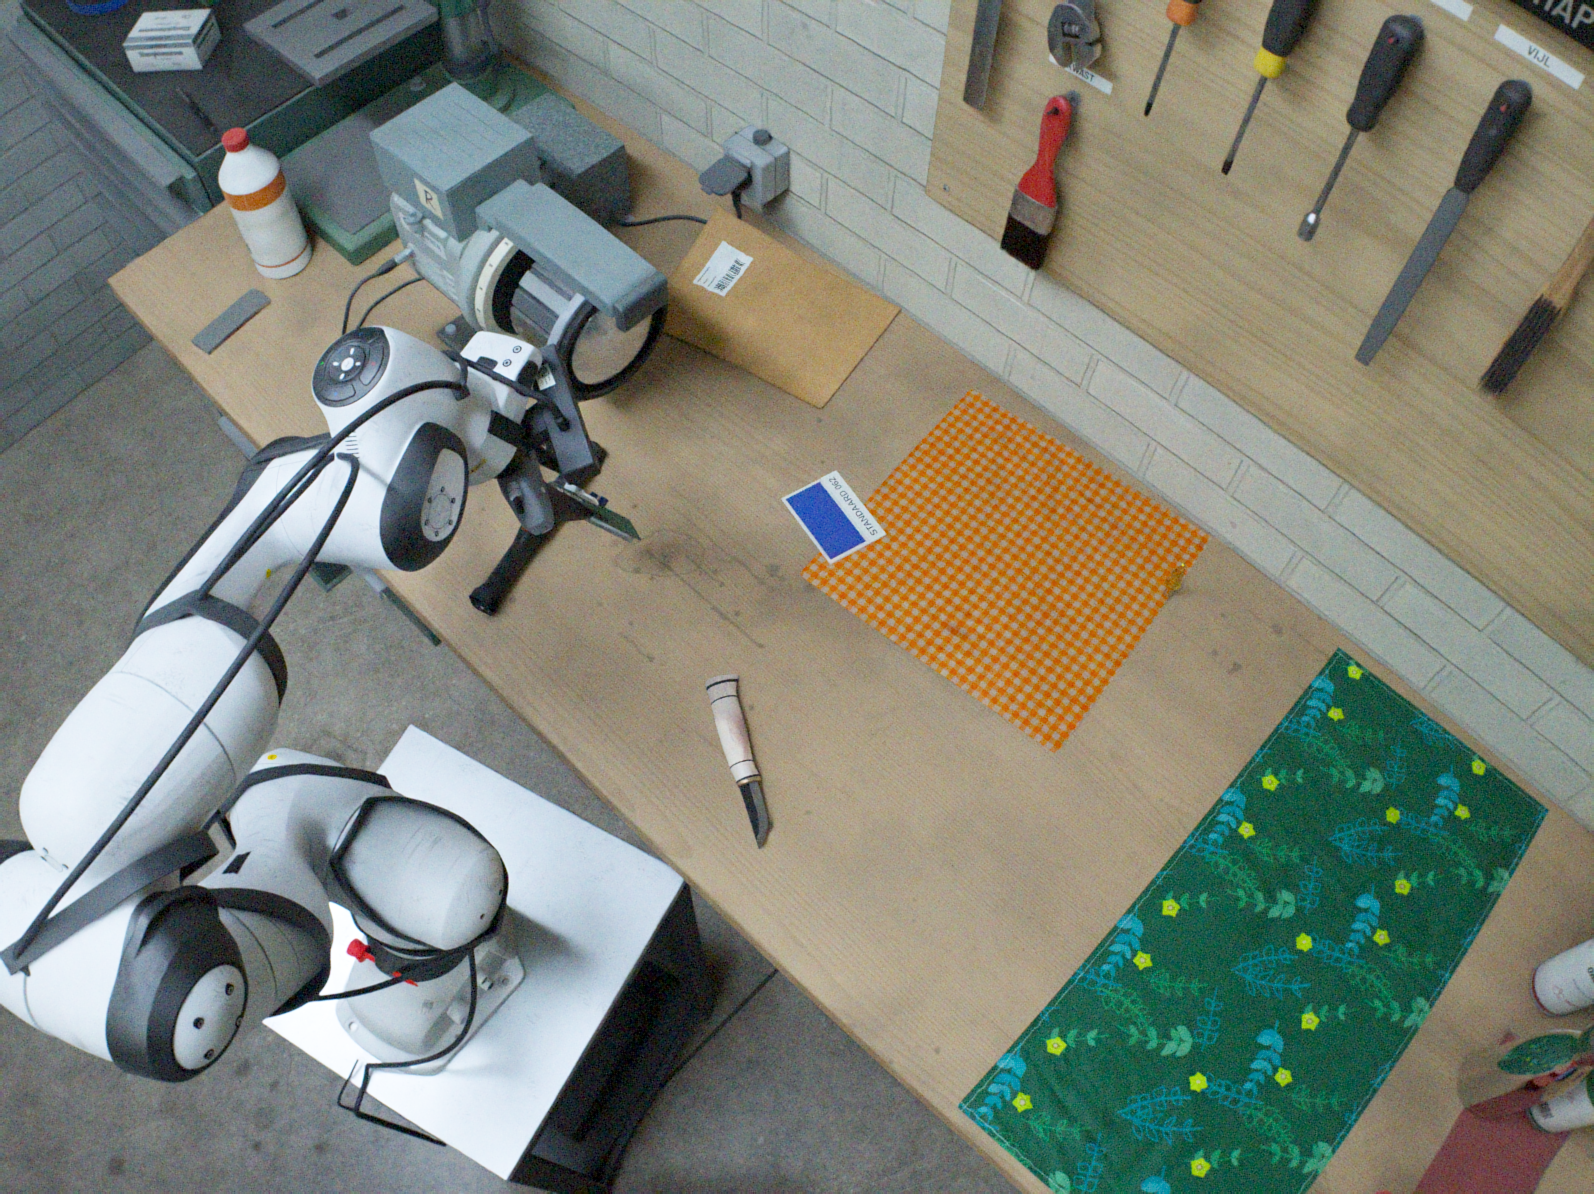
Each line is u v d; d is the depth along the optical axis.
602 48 1.758
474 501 1.514
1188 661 1.417
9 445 2.651
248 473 0.922
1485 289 0.978
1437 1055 1.191
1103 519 1.510
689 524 1.500
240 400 1.591
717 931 2.154
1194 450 1.431
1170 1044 1.203
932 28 1.278
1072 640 1.428
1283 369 1.219
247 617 0.778
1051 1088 1.183
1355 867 1.293
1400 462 1.179
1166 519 1.511
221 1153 1.938
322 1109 1.984
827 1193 1.938
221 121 1.762
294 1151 1.947
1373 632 1.398
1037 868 1.296
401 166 1.360
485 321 1.428
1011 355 1.568
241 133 1.509
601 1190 1.827
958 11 1.209
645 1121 1.992
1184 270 1.230
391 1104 1.228
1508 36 0.812
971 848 1.307
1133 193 1.211
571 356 1.377
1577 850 1.299
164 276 1.706
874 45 1.360
